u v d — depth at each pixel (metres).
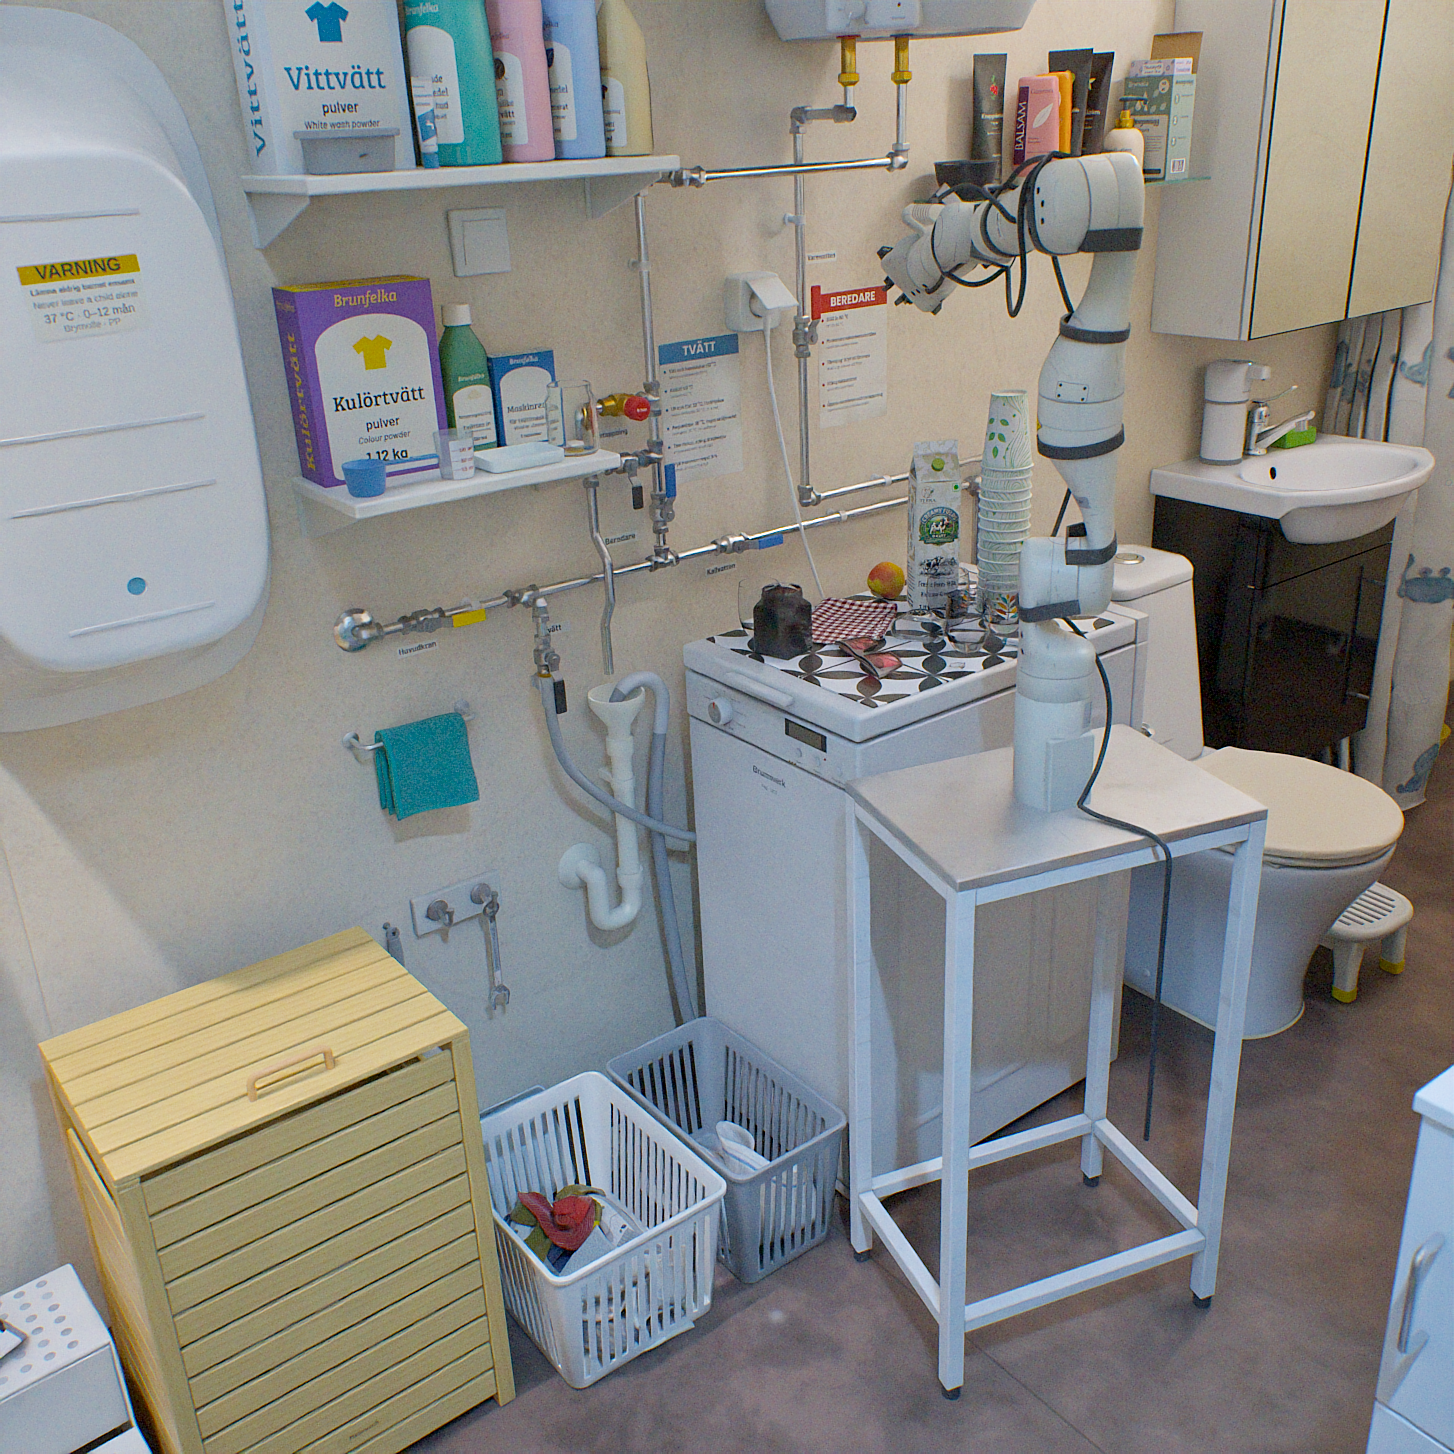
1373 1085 2.501
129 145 1.421
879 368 2.380
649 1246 1.945
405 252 1.837
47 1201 1.915
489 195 1.884
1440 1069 2.535
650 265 2.019
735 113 2.074
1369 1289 2.083
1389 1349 1.169
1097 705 2.209
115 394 1.449
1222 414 2.857
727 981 2.364
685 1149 2.082
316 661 1.923
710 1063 2.402
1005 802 1.797
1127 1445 1.859
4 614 1.447
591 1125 2.282
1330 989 2.769
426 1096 1.728
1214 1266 2.033
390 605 1.965
